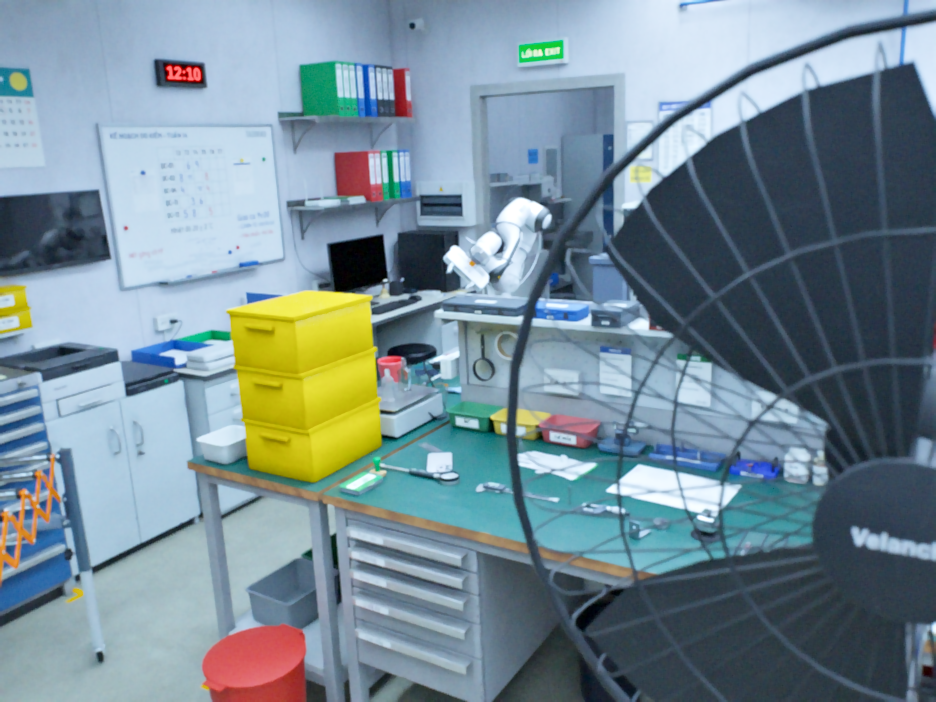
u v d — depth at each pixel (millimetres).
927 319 556
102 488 3455
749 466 2246
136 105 3996
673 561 1810
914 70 573
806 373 604
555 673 2710
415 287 5734
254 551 3635
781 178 653
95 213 3802
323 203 4850
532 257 6672
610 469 2335
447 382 3275
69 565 3291
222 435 2597
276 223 4858
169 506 3764
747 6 4422
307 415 2274
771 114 644
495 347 2724
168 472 3741
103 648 2872
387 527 2176
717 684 790
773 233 670
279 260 4899
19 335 3604
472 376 2800
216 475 2475
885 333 630
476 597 2072
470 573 2064
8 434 2996
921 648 837
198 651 2912
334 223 5319
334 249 4979
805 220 650
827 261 647
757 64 639
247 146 4611
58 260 3658
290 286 5025
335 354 2356
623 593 797
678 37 4646
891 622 713
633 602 796
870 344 642
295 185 4982
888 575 598
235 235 4596
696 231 713
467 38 5334
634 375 2485
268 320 2250
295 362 2231
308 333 2252
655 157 4870
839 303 651
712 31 4544
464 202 5509
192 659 2867
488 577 2107
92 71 3783
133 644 2971
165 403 3692
